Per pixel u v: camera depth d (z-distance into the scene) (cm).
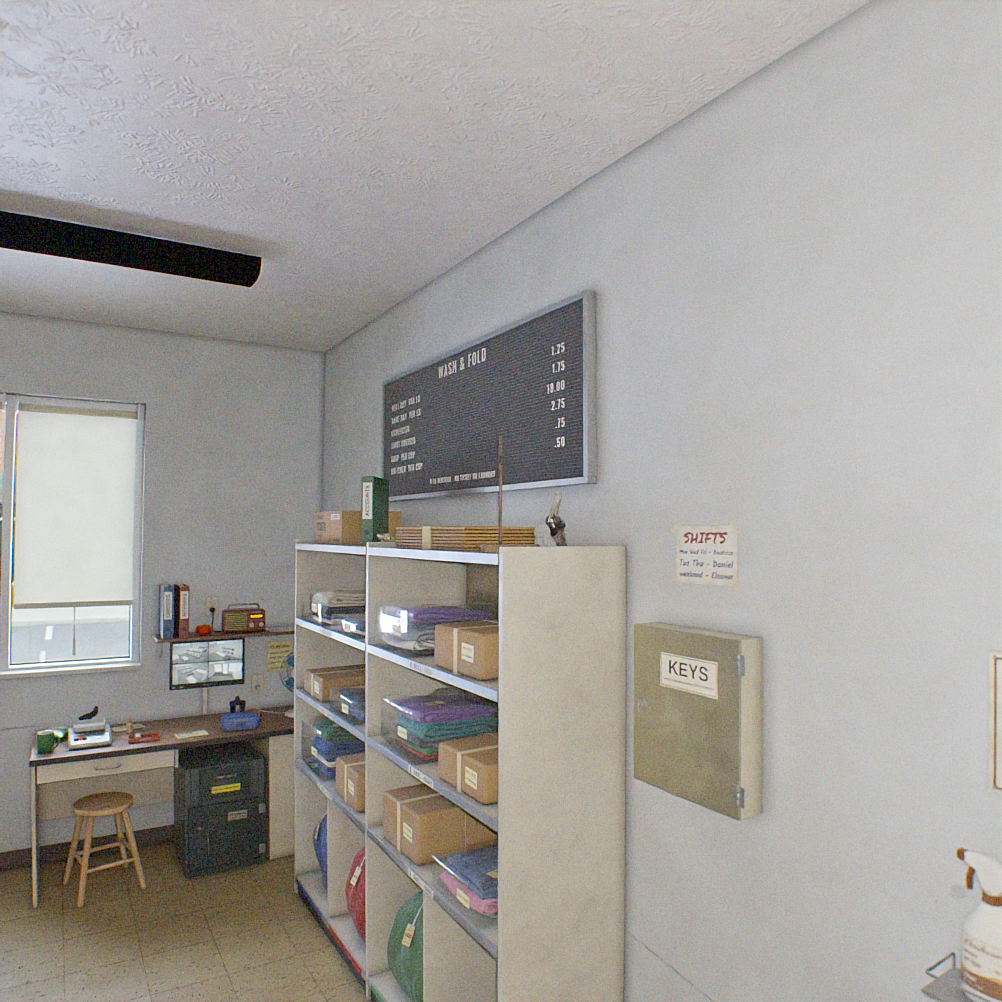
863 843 152.9
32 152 219.6
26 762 380.8
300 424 470.0
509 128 211.5
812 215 168.2
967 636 136.5
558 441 247.0
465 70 183.8
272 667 454.6
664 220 210.8
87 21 161.5
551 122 208.2
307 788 365.2
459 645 221.2
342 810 301.0
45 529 394.9
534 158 229.1
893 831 147.4
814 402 167.1
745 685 173.5
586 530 238.7
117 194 250.4
